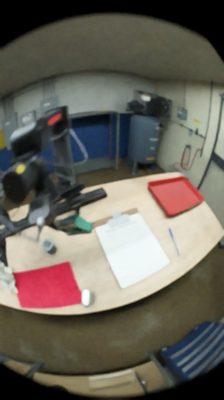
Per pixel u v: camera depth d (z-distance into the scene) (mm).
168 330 569
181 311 742
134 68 829
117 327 718
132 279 376
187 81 652
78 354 324
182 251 439
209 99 584
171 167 2315
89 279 378
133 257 435
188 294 898
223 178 1095
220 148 952
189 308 735
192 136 1423
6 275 295
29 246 443
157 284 356
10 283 282
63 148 383
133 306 921
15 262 371
